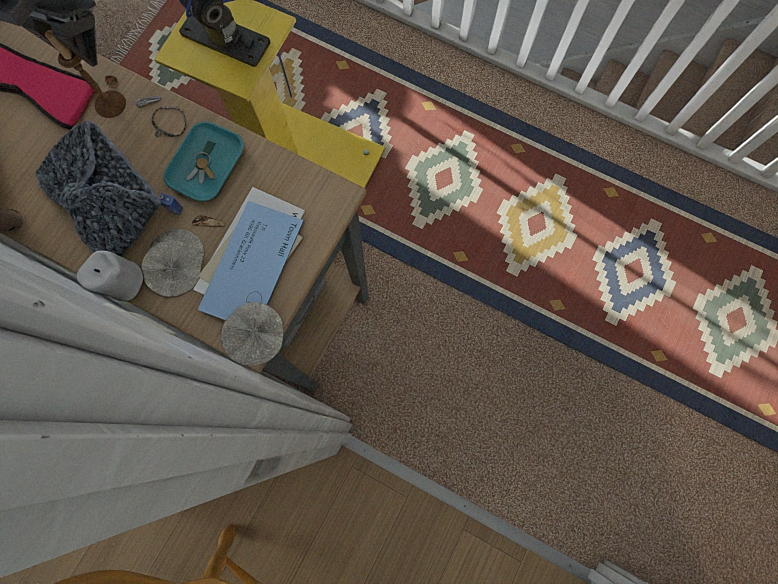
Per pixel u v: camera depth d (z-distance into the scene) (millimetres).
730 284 1823
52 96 1057
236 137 1036
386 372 1747
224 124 1062
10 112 1063
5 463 186
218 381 417
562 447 1697
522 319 1788
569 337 1775
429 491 1659
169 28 2040
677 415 1724
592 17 2816
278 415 618
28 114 1062
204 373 383
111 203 965
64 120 1045
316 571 1606
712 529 1645
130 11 2062
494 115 1967
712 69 2493
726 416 1720
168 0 2069
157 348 302
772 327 1789
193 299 978
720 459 1693
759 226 1879
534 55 3238
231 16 1131
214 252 999
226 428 443
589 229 1865
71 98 1056
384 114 1964
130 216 958
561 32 2994
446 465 1681
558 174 1914
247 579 1459
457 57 2029
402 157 1924
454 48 2038
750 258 1845
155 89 1079
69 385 221
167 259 982
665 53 2726
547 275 1825
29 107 1066
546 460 1687
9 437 182
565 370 1754
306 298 1114
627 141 1952
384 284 1817
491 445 1696
